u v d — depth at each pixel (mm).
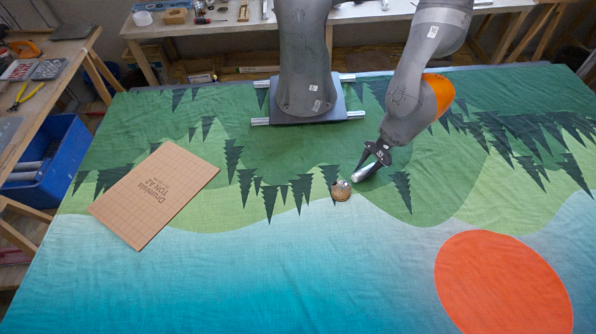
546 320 688
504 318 694
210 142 1059
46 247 839
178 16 1785
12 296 1636
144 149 1050
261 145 1043
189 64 2366
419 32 726
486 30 2602
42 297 757
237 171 978
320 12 810
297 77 990
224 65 2461
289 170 973
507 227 829
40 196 1542
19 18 1942
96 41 2424
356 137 1050
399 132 787
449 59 2354
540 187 902
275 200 906
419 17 732
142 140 1077
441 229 832
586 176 921
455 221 845
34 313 735
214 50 2562
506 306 709
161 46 2443
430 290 736
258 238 834
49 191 1534
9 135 1249
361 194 909
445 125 1071
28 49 1602
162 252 819
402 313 707
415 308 713
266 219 869
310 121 1070
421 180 932
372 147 875
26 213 1286
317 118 1077
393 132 794
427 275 758
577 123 1055
